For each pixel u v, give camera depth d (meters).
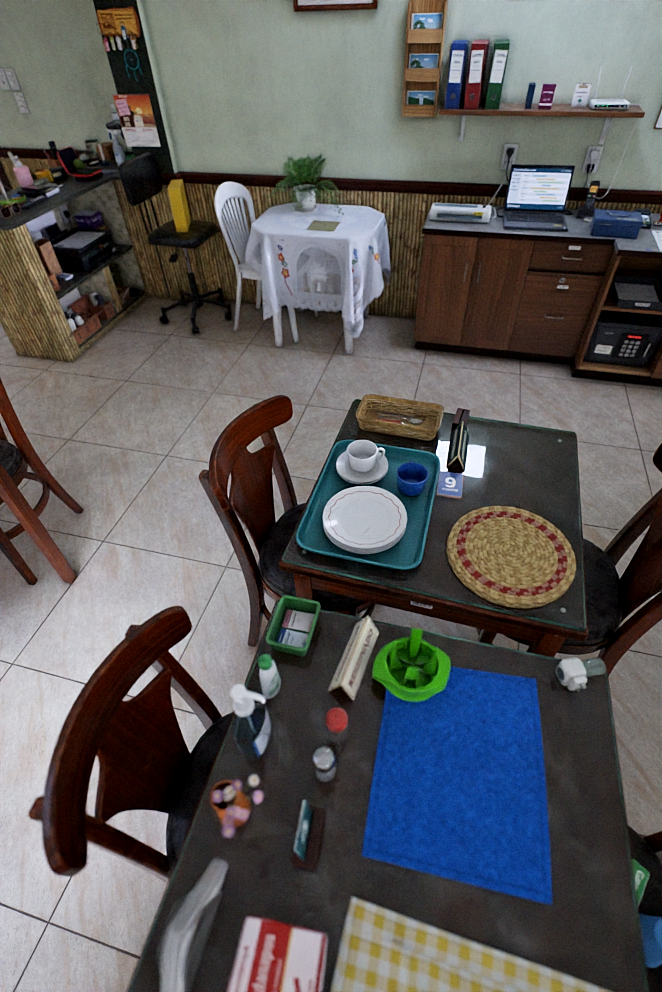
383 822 0.782
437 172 2.949
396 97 2.750
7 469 1.867
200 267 3.759
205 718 1.206
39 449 2.698
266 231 2.868
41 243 3.230
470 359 3.213
